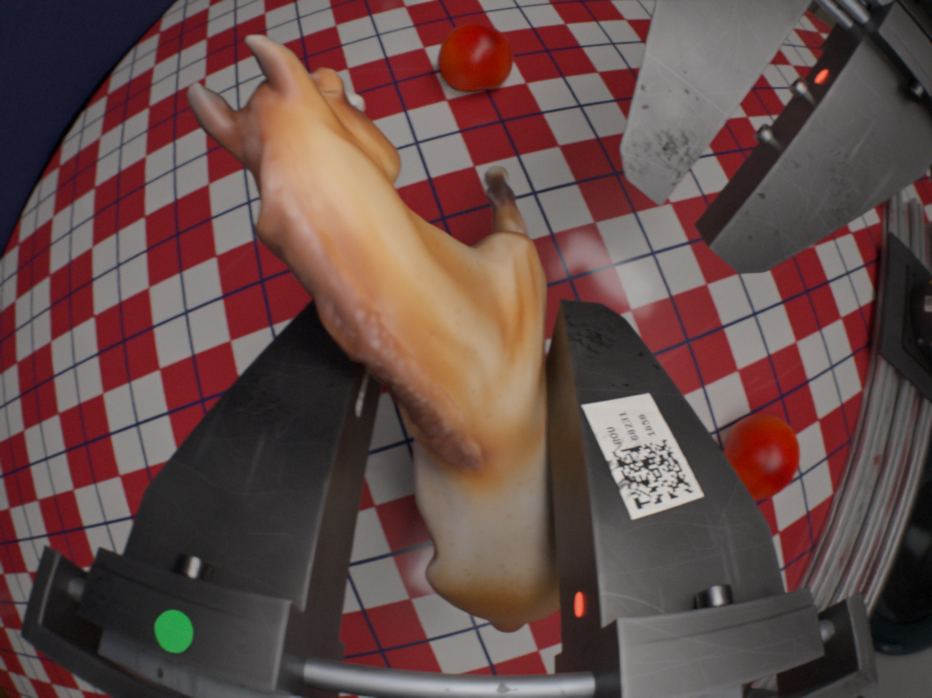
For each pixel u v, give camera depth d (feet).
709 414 0.929
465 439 0.309
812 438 0.924
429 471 0.400
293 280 0.956
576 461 0.261
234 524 0.200
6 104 0.715
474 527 0.379
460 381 0.279
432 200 0.993
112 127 1.031
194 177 0.997
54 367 0.903
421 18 1.096
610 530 0.213
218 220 0.977
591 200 1.004
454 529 0.390
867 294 0.996
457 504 0.379
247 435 0.240
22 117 0.816
